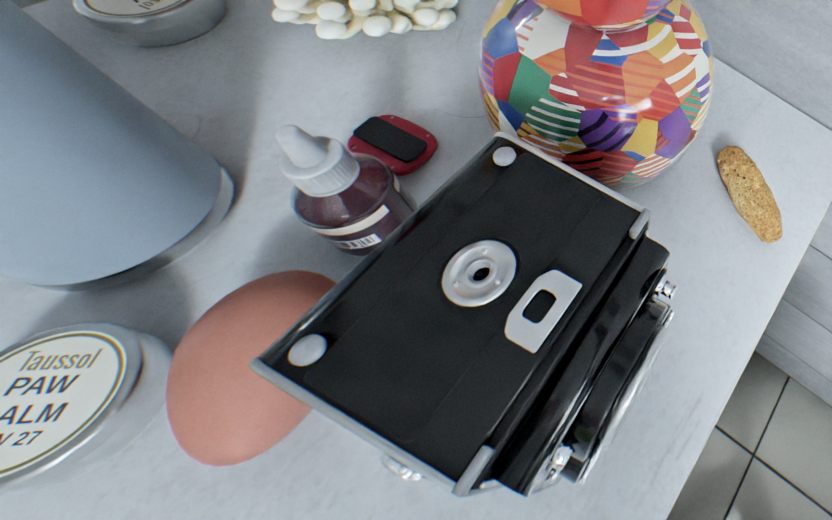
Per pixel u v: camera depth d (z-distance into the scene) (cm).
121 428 20.3
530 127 25.2
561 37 24.5
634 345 16.9
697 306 30.8
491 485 14.7
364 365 13.7
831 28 36.3
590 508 23.7
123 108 21.2
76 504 19.7
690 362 28.7
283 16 32.2
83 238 20.9
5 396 19.3
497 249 16.3
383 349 14.0
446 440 13.2
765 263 33.7
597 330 16.7
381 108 33.4
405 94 34.5
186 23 32.0
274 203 28.2
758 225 33.7
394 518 21.8
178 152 23.8
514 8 25.9
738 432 89.3
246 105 31.1
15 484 18.2
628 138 26.3
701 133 39.1
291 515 21.0
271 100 31.8
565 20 22.7
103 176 20.4
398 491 22.3
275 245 26.9
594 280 16.7
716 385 28.3
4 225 18.6
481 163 18.2
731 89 42.8
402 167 30.3
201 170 25.1
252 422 19.5
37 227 19.4
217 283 25.2
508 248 16.5
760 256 33.9
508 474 13.9
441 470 12.8
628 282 18.0
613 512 23.8
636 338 17.1
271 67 33.1
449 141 33.2
